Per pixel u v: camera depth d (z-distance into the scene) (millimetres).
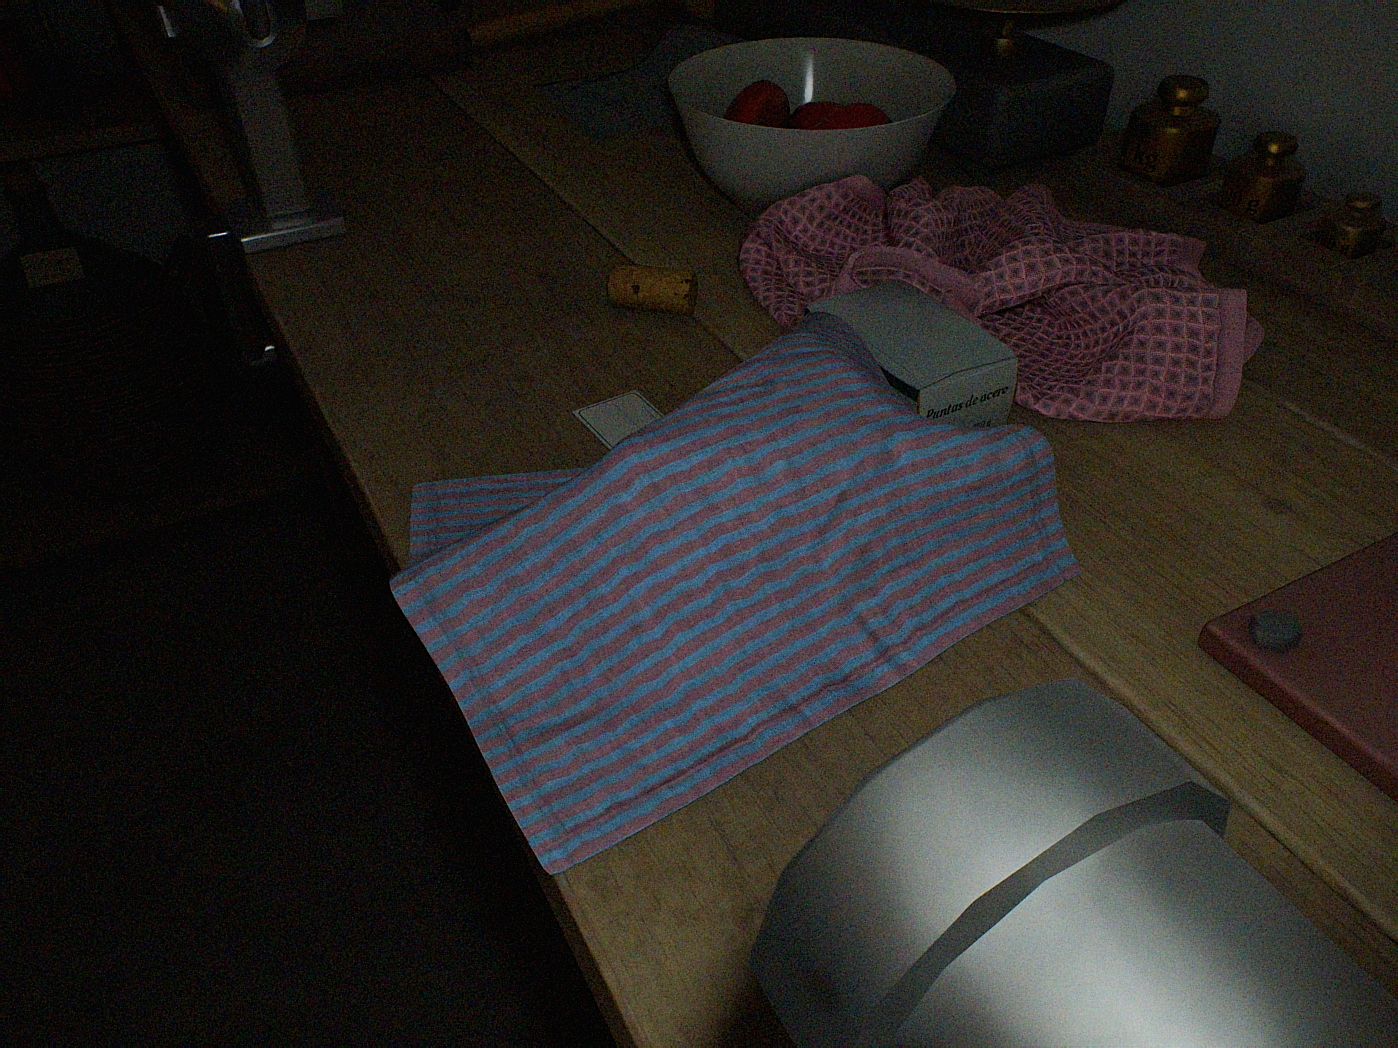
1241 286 601
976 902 128
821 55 708
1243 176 619
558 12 966
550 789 341
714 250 643
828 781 344
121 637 1605
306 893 1275
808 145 585
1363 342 552
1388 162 633
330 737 1455
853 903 138
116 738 1458
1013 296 521
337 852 1317
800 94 717
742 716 362
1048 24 818
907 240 536
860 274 526
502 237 659
